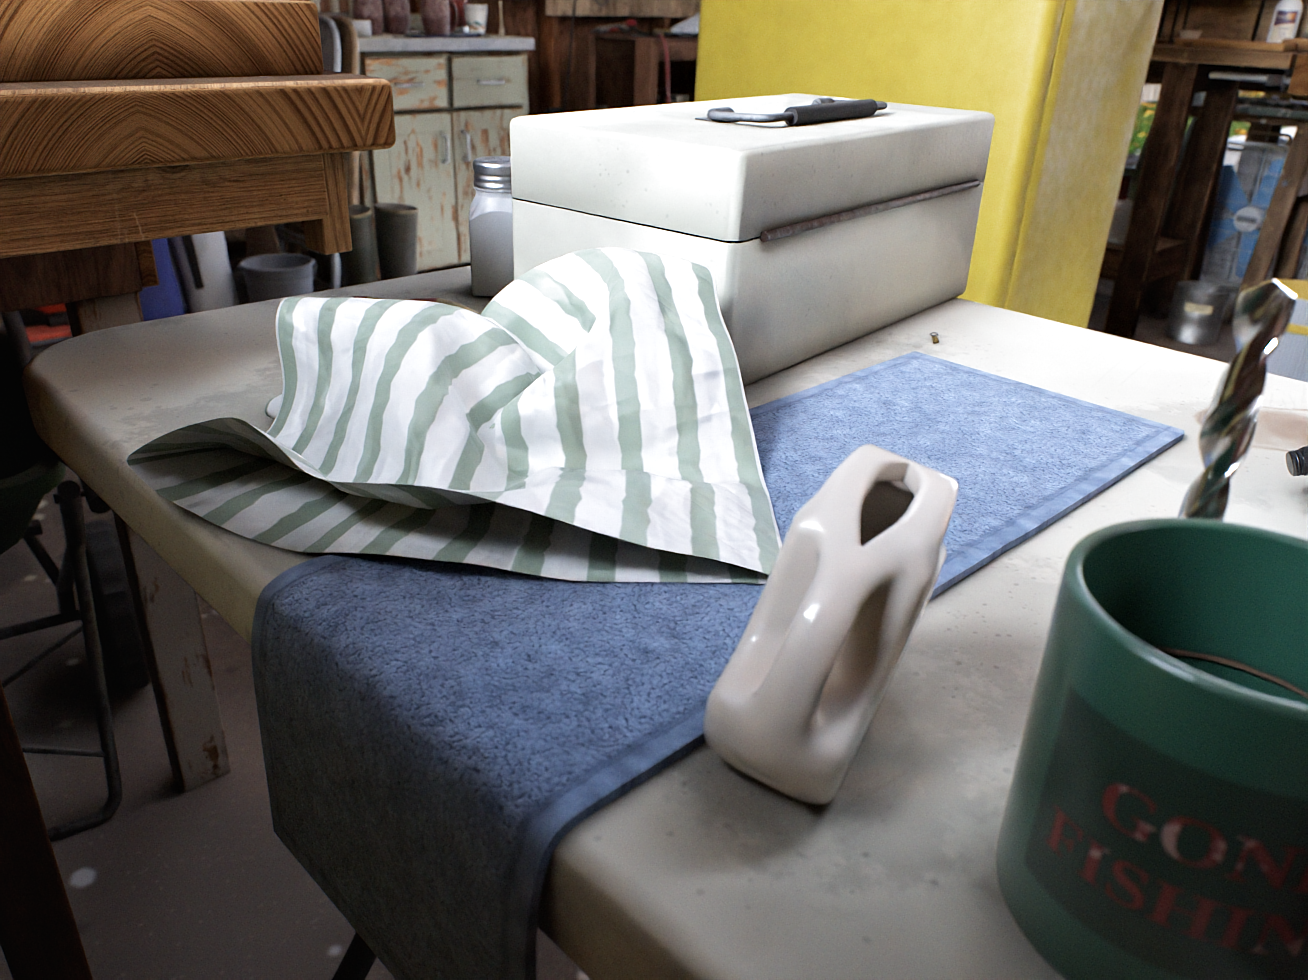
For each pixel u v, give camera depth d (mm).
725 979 242
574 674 338
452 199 3434
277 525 431
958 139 718
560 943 289
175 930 1128
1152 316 3513
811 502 289
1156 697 200
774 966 244
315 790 378
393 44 3102
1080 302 2313
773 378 621
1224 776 196
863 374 620
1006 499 469
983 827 287
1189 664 269
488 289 759
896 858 276
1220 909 207
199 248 2970
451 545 402
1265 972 211
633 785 296
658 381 485
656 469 477
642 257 521
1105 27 1913
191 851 1231
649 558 407
